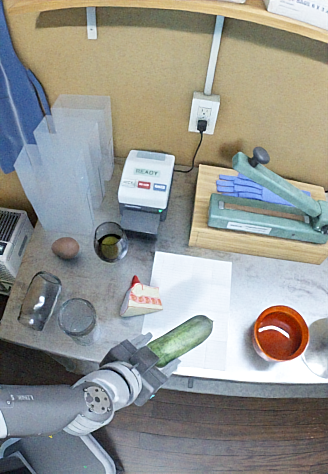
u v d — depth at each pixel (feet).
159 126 3.159
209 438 4.364
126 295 2.488
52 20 2.189
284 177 3.518
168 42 2.357
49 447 3.417
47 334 2.389
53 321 2.452
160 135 3.260
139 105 2.961
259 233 2.642
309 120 2.805
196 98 2.684
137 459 4.102
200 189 2.897
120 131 3.271
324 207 2.465
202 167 3.050
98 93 2.877
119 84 2.771
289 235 2.605
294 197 2.307
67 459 3.359
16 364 4.715
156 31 2.276
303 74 2.402
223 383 4.272
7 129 3.211
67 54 2.508
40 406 0.965
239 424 4.505
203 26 2.190
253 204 2.637
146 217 2.882
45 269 2.691
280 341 2.471
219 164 3.504
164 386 4.201
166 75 2.643
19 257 4.320
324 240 2.595
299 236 2.597
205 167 3.053
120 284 2.680
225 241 2.781
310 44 2.136
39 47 2.433
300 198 2.325
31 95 2.851
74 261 2.758
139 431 4.361
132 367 1.437
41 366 4.760
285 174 3.476
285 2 1.395
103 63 2.584
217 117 2.971
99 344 2.392
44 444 3.429
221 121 3.004
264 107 2.784
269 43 2.222
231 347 2.457
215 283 2.748
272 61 2.362
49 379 4.661
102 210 3.071
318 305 2.697
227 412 4.610
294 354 2.225
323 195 3.001
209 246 2.885
